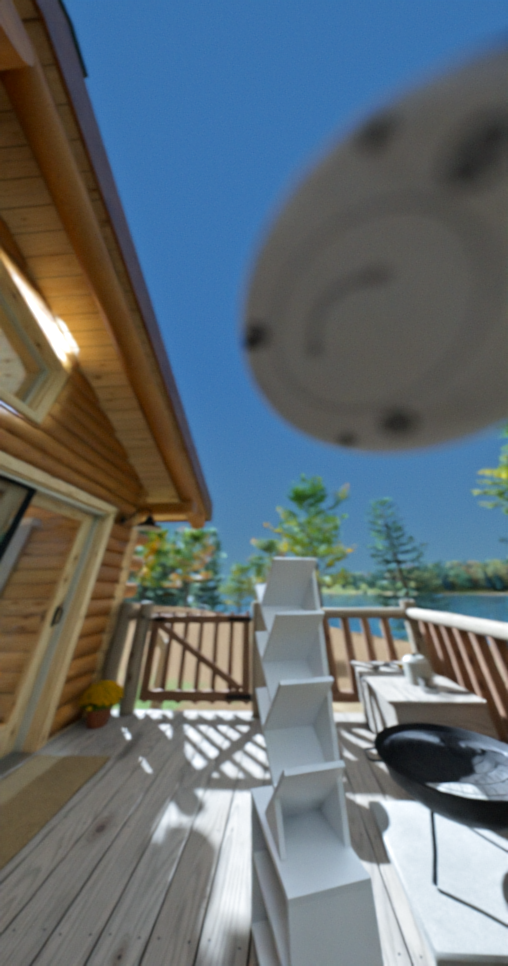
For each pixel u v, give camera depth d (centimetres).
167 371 249.3
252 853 88.3
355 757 162.8
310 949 59.6
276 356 9.2
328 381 8.5
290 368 9.1
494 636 146.4
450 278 5.6
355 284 6.7
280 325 8.5
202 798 133.9
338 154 5.7
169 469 294.1
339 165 5.7
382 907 86.4
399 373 7.1
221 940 78.7
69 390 225.2
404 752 126.8
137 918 84.2
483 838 105.5
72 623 210.8
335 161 5.8
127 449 300.4
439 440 7.6
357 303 6.9
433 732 133.7
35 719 179.4
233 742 180.1
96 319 212.5
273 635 101.6
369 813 122.4
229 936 79.6
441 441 7.7
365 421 8.4
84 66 150.8
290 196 6.6
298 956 58.8
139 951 76.5
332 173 5.9
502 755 111.2
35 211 171.3
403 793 134.0
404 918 83.5
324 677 91.0
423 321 6.2
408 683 174.2
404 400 7.4
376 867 98.8
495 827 88.4
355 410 8.4
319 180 6.1
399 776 102.2
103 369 239.5
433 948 73.7
